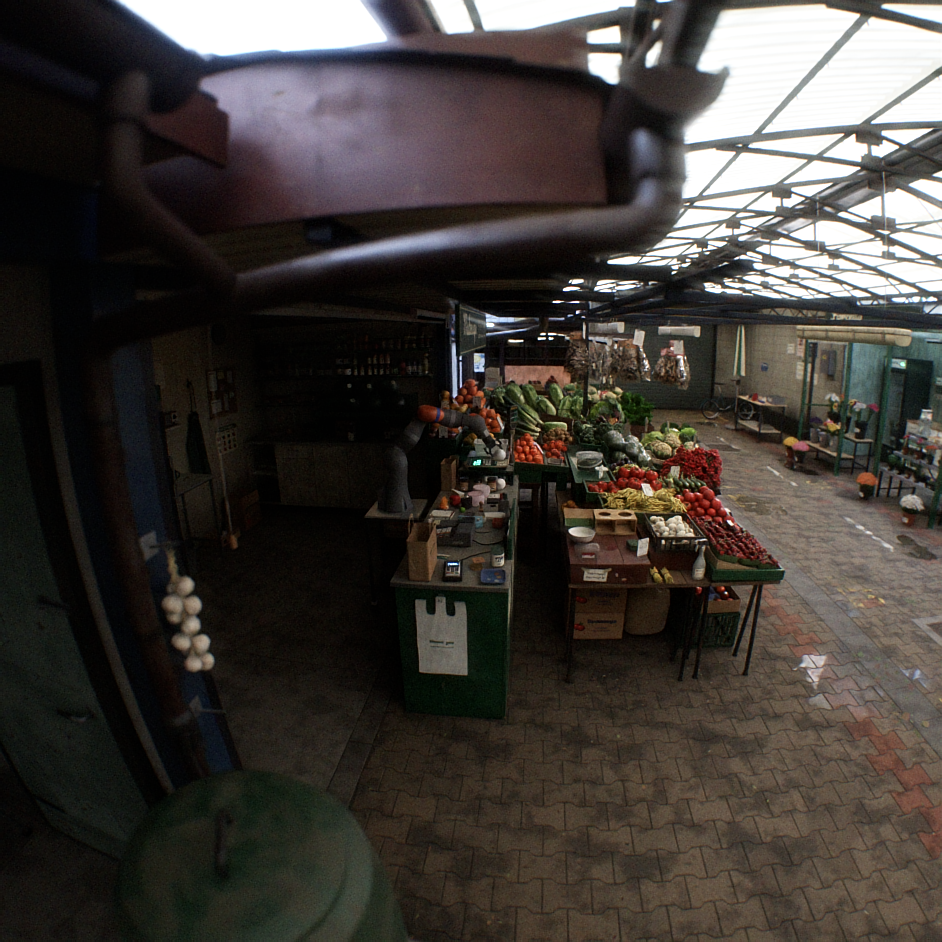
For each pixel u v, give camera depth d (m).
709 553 2.740
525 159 0.719
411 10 0.773
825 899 1.282
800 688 2.588
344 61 0.703
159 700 1.003
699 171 2.655
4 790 1.625
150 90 0.415
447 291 2.023
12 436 0.994
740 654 3.018
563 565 4.523
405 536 4.616
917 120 1.783
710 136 2.038
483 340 3.340
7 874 1.219
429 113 0.715
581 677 2.955
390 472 3.594
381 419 6.094
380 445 5.528
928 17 0.888
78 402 0.937
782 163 2.585
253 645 3.244
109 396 0.860
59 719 1.257
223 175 0.771
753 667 2.865
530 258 0.631
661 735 2.396
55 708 1.239
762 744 2.210
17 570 1.108
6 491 1.044
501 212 0.799
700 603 2.880
